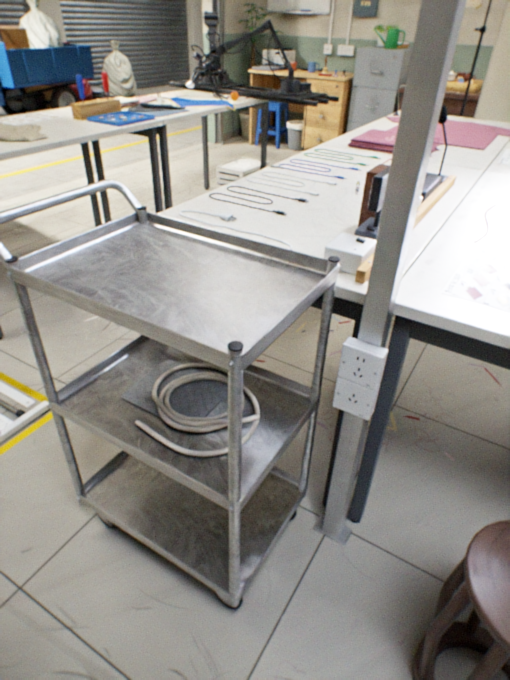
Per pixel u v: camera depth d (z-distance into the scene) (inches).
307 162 71.58
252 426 40.87
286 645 43.55
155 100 116.39
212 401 43.75
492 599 30.24
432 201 54.10
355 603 46.83
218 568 44.42
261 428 41.30
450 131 93.88
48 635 43.68
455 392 73.91
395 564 50.29
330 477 52.42
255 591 47.50
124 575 48.47
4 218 35.37
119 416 42.01
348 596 47.37
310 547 51.59
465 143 84.99
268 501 50.68
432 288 38.94
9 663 41.76
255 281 35.70
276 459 37.96
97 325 86.69
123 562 49.60
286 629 44.67
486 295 38.15
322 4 186.46
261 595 47.19
